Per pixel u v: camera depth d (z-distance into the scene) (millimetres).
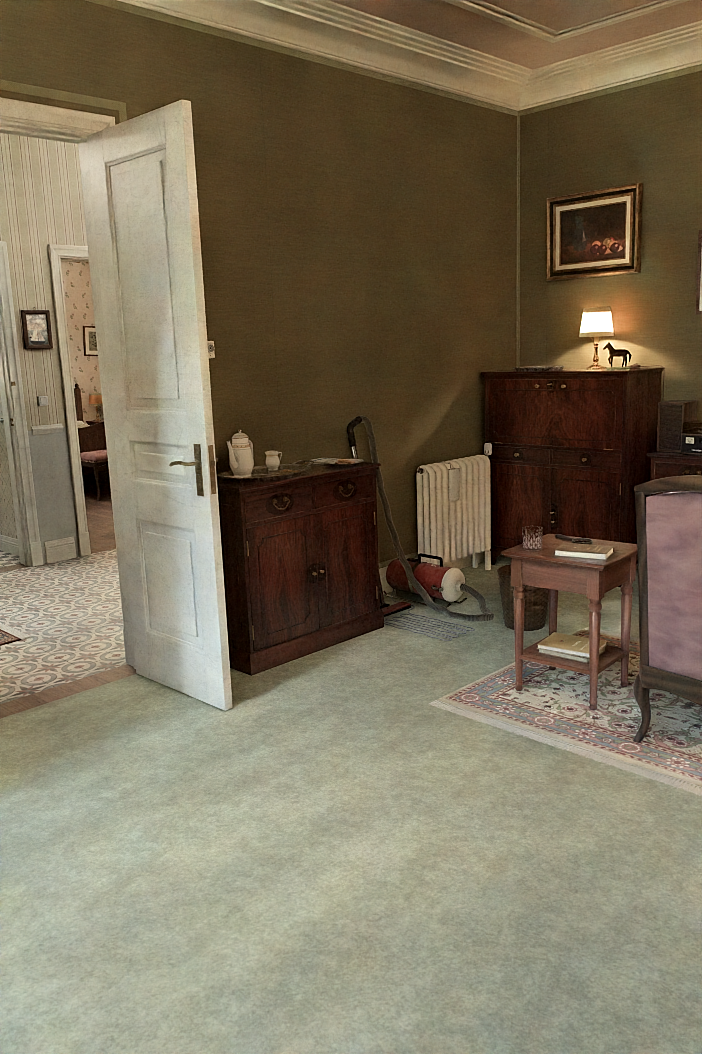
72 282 11039
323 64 4379
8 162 5744
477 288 5467
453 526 5278
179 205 3193
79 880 2454
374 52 4530
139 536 3798
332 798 2846
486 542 5562
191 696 3716
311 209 4435
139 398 3623
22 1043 1878
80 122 3512
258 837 2635
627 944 2110
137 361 3573
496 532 5659
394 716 3454
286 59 4213
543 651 3605
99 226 3587
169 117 3146
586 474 5128
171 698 3722
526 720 3353
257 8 3910
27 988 2041
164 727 3436
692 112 4800
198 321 3241
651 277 5120
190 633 3646
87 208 3715
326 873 2442
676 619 2922
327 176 4485
